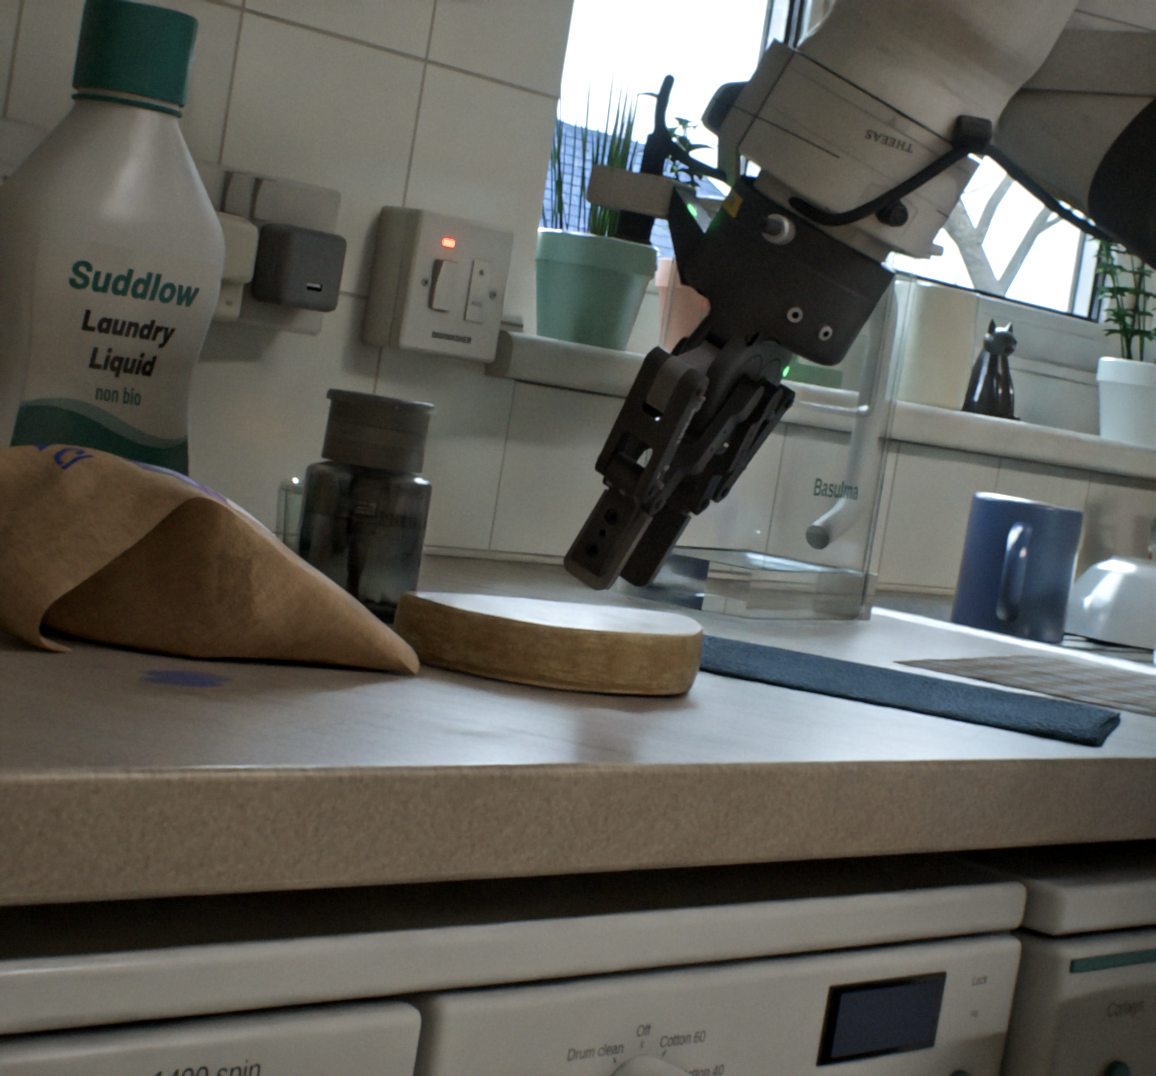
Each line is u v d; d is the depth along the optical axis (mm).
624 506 1033
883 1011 1037
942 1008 1073
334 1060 808
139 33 1192
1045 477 2192
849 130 990
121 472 926
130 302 1196
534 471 1712
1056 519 1778
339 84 1531
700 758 905
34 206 1173
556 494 1732
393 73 1562
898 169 992
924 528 2067
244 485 1525
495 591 1454
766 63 1035
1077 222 1061
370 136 1556
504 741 870
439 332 1577
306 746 791
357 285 1568
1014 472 2154
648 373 997
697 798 894
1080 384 2573
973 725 1153
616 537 1035
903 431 1985
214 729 795
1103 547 2284
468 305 1590
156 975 750
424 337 1568
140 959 746
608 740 913
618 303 1777
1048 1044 1116
